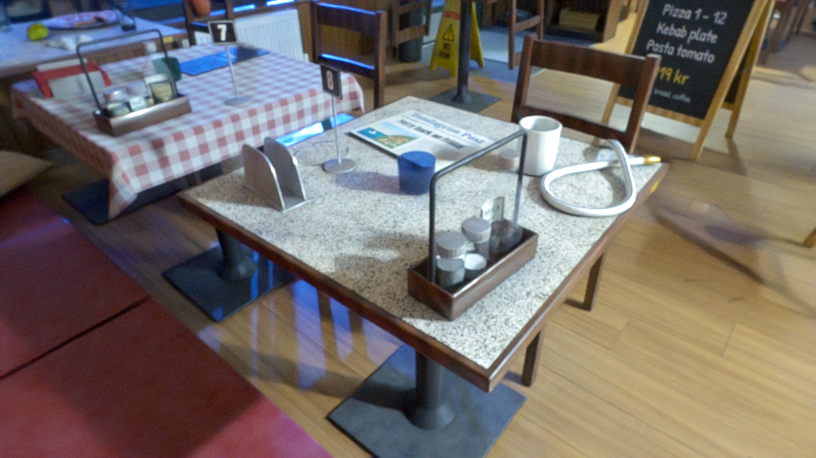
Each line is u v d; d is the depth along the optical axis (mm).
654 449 1296
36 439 836
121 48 1879
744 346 1583
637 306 1737
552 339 1613
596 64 1364
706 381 1473
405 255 778
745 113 3196
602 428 1347
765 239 2059
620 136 1376
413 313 671
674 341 1602
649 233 2102
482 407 1388
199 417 866
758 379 1478
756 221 2170
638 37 2750
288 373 1509
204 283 1839
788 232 2099
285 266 787
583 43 4678
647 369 1510
